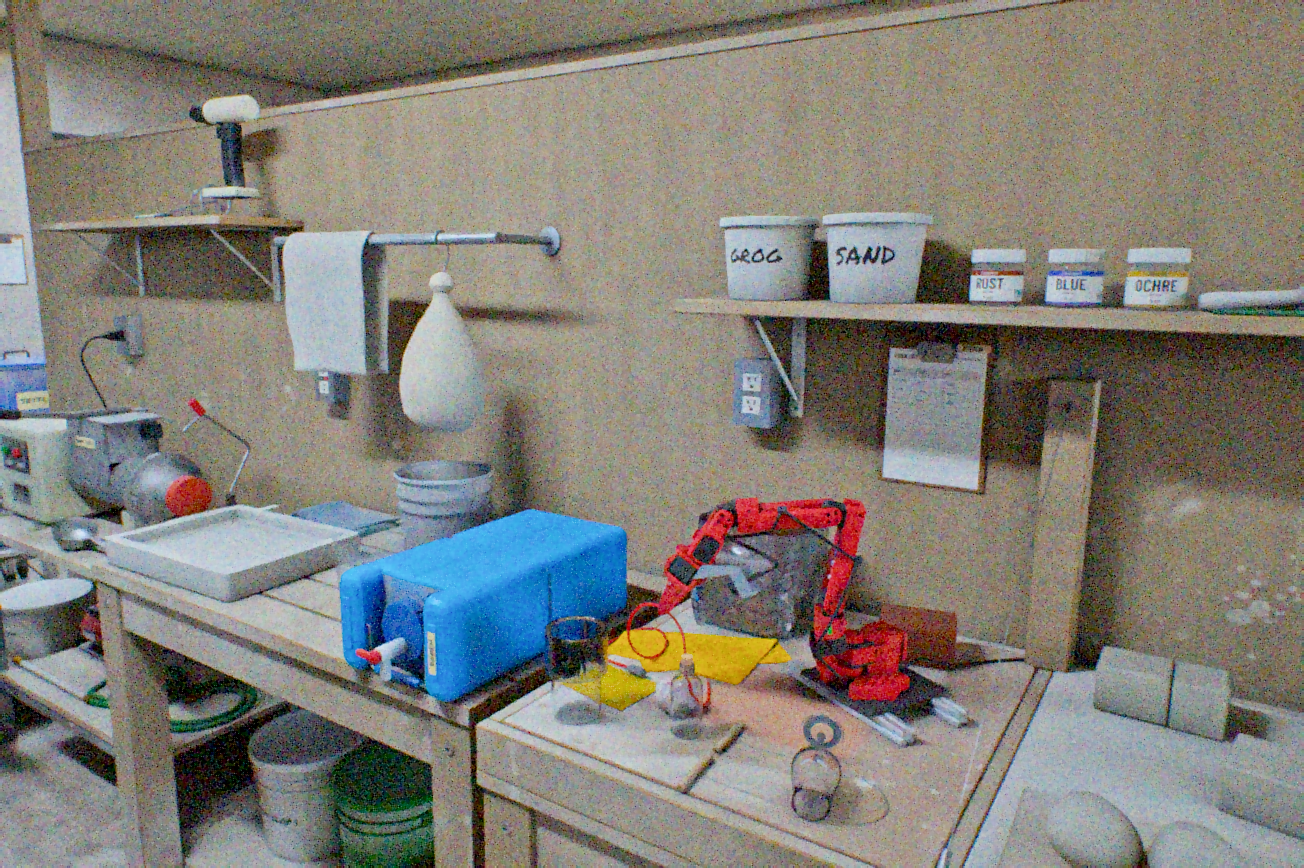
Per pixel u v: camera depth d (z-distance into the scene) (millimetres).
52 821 2201
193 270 2464
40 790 2330
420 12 3980
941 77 1307
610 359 1713
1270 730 1112
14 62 2866
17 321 4407
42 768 2432
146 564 1676
